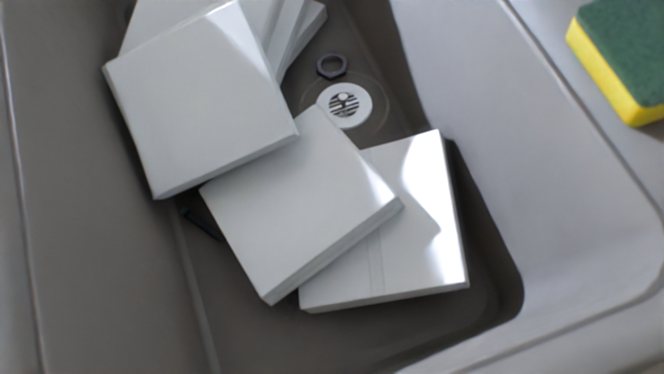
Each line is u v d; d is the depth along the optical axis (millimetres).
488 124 531
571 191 446
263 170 623
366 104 704
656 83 383
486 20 494
